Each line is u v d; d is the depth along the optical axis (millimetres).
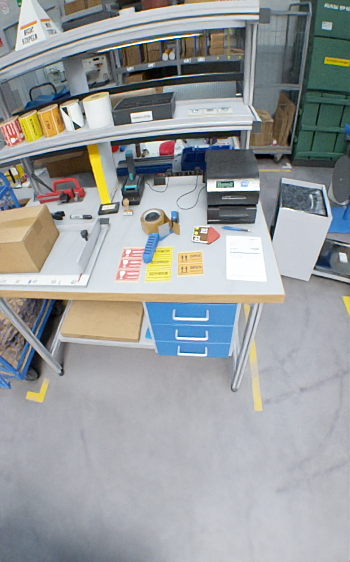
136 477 1210
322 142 2777
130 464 1255
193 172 1223
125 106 922
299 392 1371
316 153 2856
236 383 1385
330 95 2394
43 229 959
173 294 808
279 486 1090
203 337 1047
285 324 1671
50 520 1087
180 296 811
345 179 1955
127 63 2595
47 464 1275
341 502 974
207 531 1017
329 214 1488
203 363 1581
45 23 727
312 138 2841
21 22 695
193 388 1487
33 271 937
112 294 847
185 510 1089
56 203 1307
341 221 2266
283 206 1617
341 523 915
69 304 1784
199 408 1407
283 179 1830
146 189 1258
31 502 1143
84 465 1266
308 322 1652
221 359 1581
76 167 1613
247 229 950
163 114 868
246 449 1231
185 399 1451
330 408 1276
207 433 1313
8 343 1337
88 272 904
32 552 982
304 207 1587
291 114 2736
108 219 1052
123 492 1168
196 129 865
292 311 1728
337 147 2775
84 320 1596
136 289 839
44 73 5454
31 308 1582
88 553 989
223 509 1069
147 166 1472
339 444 1147
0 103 1026
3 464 1273
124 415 1430
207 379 1511
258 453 1208
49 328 1902
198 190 1191
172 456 1260
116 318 1577
